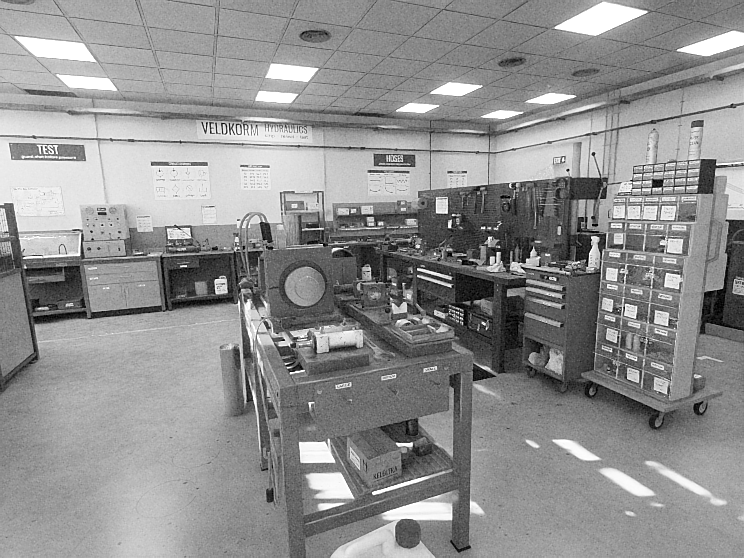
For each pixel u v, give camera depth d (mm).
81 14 3508
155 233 6695
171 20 3654
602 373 3238
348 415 1525
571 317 3196
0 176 5850
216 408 3236
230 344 3147
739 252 4456
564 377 3269
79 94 5867
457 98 6542
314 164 7489
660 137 5717
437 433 2813
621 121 6222
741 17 3844
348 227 7741
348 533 1967
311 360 1492
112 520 2082
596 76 5562
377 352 1711
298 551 1540
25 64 4649
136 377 3877
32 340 4331
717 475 2323
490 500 2165
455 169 8605
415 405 1631
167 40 4081
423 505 2140
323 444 2711
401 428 2155
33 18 3561
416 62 4860
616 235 3053
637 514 2046
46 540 1964
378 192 8032
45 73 4964
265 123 7049
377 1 3398
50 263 5754
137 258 6148
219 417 3094
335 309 2496
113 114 6167
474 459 2517
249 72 5085
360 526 2008
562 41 4321
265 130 7066
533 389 3447
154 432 2904
